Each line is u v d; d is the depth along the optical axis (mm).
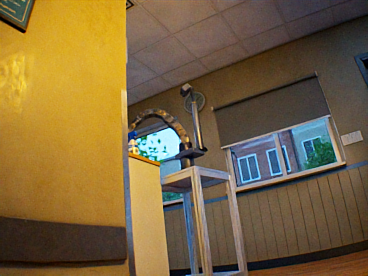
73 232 953
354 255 2290
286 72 3551
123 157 1354
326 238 2718
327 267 1998
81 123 1186
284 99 3441
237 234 1807
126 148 1395
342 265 1889
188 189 2185
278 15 3199
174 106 4284
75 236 954
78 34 1332
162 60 3789
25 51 1023
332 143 3051
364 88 2986
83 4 1431
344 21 3321
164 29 3251
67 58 1222
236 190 3284
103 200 1157
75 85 1220
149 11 2975
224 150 3659
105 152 1260
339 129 3010
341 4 3040
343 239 2626
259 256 3005
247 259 3059
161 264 1592
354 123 2940
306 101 3288
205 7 3007
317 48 3428
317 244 2744
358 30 3204
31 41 1062
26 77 999
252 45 3683
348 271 1557
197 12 3065
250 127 3551
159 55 3686
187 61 3869
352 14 3207
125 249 1141
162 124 4419
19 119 926
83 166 1123
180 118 4159
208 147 3781
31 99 994
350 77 3108
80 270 936
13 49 973
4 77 912
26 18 1045
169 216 3735
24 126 936
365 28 3161
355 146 2864
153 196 1748
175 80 4260
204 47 3635
